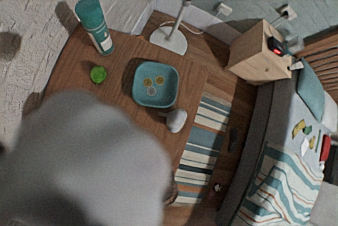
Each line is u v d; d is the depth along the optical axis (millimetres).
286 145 826
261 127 1116
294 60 899
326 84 980
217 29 1191
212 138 1281
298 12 596
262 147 1023
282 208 790
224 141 1323
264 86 1217
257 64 953
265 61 869
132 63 337
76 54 301
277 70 890
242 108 1383
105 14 440
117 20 571
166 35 1161
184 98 367
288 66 840
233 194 1118
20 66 180
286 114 882
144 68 331
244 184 1052
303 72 820
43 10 174
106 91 321
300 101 896
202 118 1259
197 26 1256
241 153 1377
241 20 959
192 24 1250
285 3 597
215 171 1298
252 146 1147
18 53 164
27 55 188
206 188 1268
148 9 980
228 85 1344
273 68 895
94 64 314
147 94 339
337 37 503
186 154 1219
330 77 911
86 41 307
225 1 838
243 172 1127
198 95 377
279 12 691
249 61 968
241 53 1049
